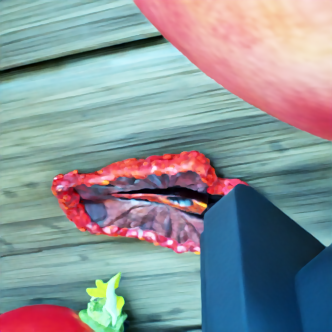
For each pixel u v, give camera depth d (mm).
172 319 184
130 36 130
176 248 158
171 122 142
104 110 143
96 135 147
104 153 150
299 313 85
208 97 137
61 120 146
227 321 79
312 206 152
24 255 175
